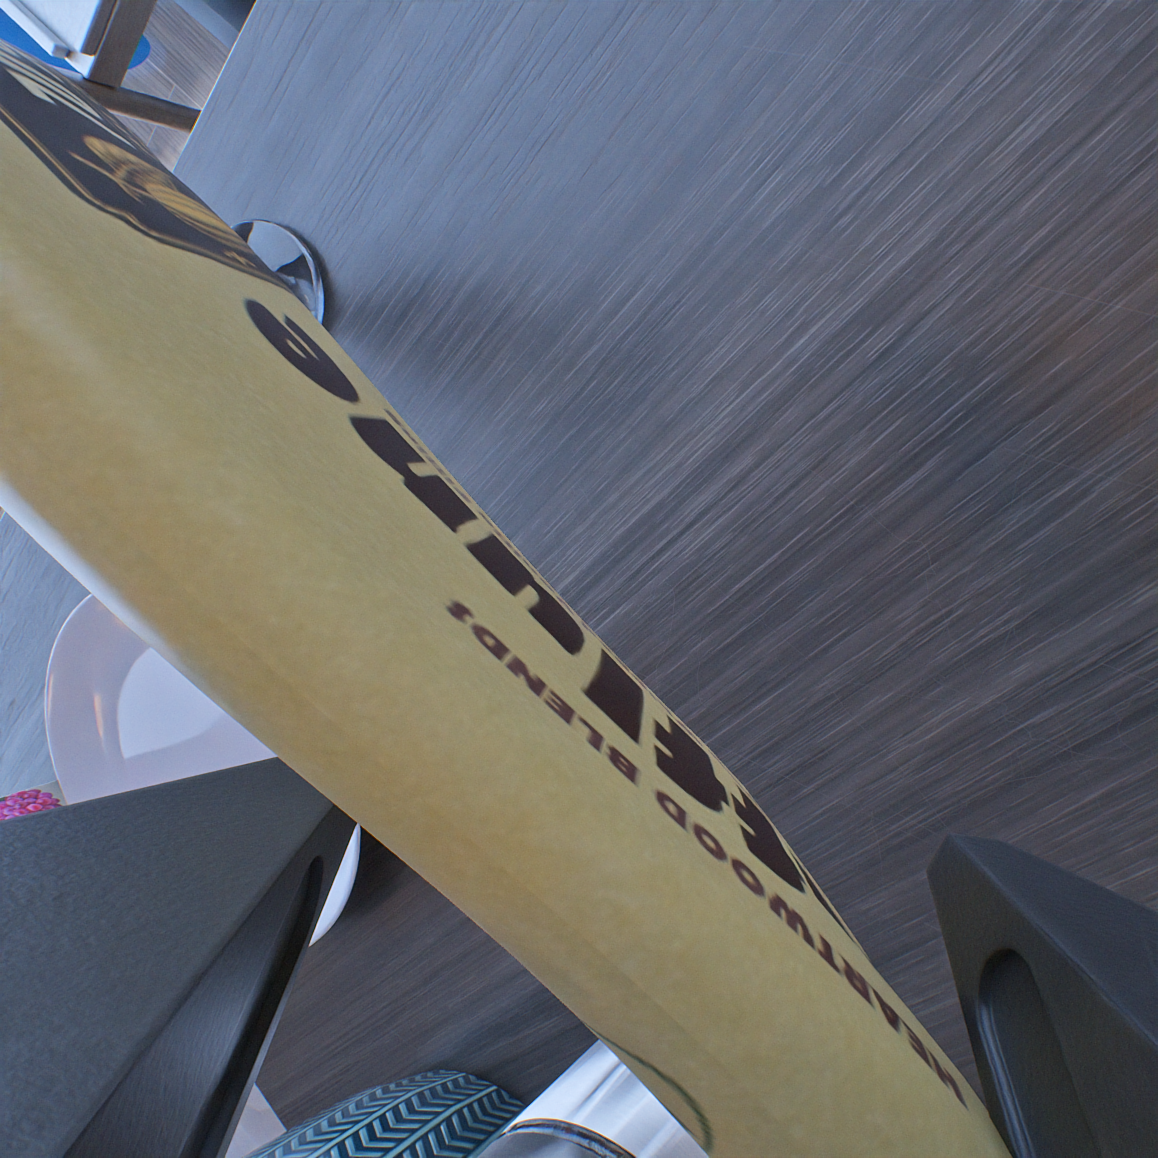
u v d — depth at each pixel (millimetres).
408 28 309
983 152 231
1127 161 216
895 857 277
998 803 259
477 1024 383
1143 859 243
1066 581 239
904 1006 63
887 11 236
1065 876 68
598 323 294
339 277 344
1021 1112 58
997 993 64
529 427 314
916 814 271
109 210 55
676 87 267
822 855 289
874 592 265
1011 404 238
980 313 238
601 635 315
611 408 297
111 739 467
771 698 288
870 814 279
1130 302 221
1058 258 227
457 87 303
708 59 261
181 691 430
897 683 267
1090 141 219
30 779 532
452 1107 355
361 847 398
